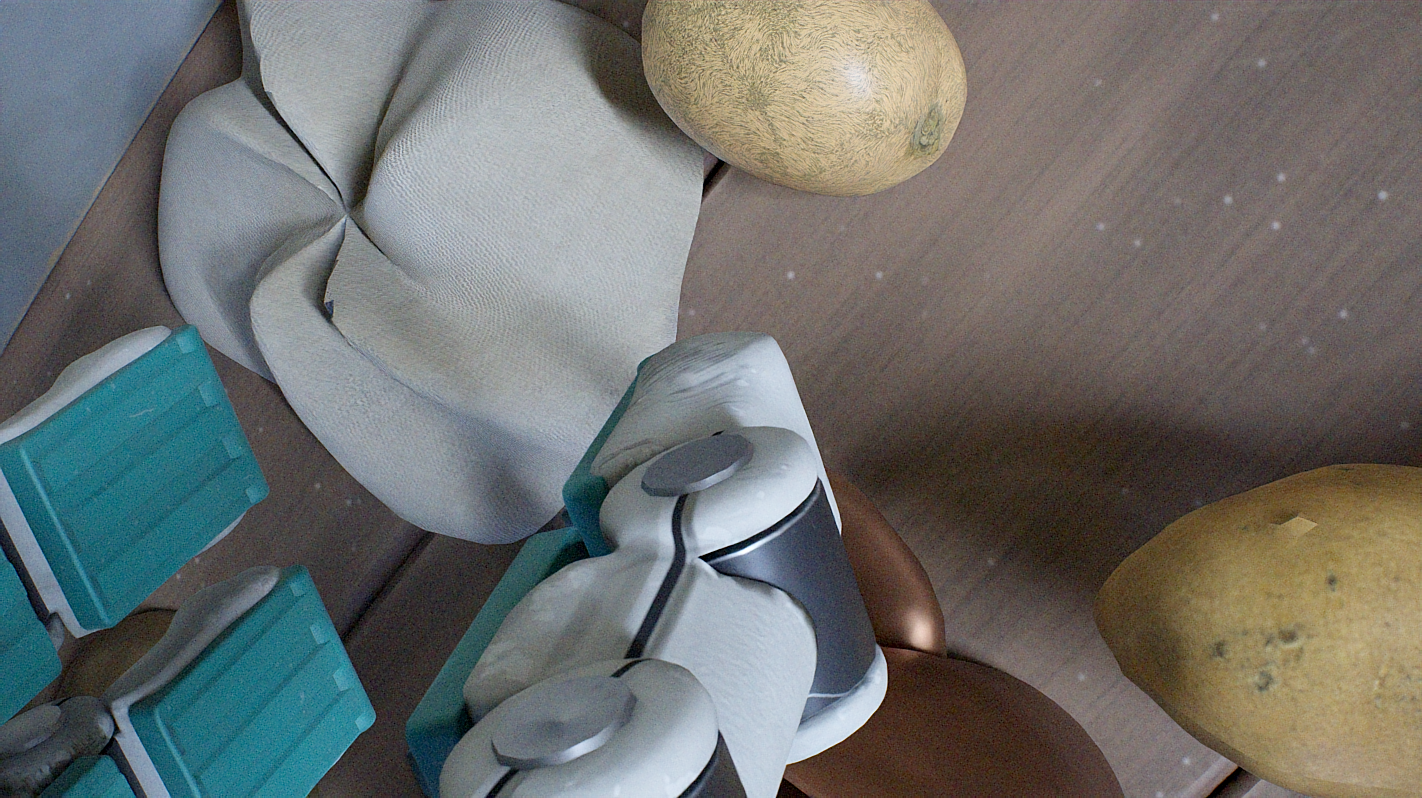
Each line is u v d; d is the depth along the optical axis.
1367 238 0.250
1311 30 0.254
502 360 0.295
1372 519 0.184
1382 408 0.248
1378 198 0.249
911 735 0.212
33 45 0.331
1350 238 0.251
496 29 0.297
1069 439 0.272
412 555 0.335
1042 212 0.275
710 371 0.132
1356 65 0.250
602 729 0.084
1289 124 0.255
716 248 0.303
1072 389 0.272
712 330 0.303
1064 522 0.272
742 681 0.099
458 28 0.306
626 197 0.297
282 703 0.158
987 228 0.279
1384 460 0.248
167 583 0.367
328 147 0.304
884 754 0.204
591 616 0.102
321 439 0.308
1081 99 0.271
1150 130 0.266
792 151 0.252
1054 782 0.224
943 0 0.283
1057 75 0.273
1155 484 0.265
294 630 0.161
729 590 0.106
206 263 0.333
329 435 0.307
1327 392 0.252
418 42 0.314
